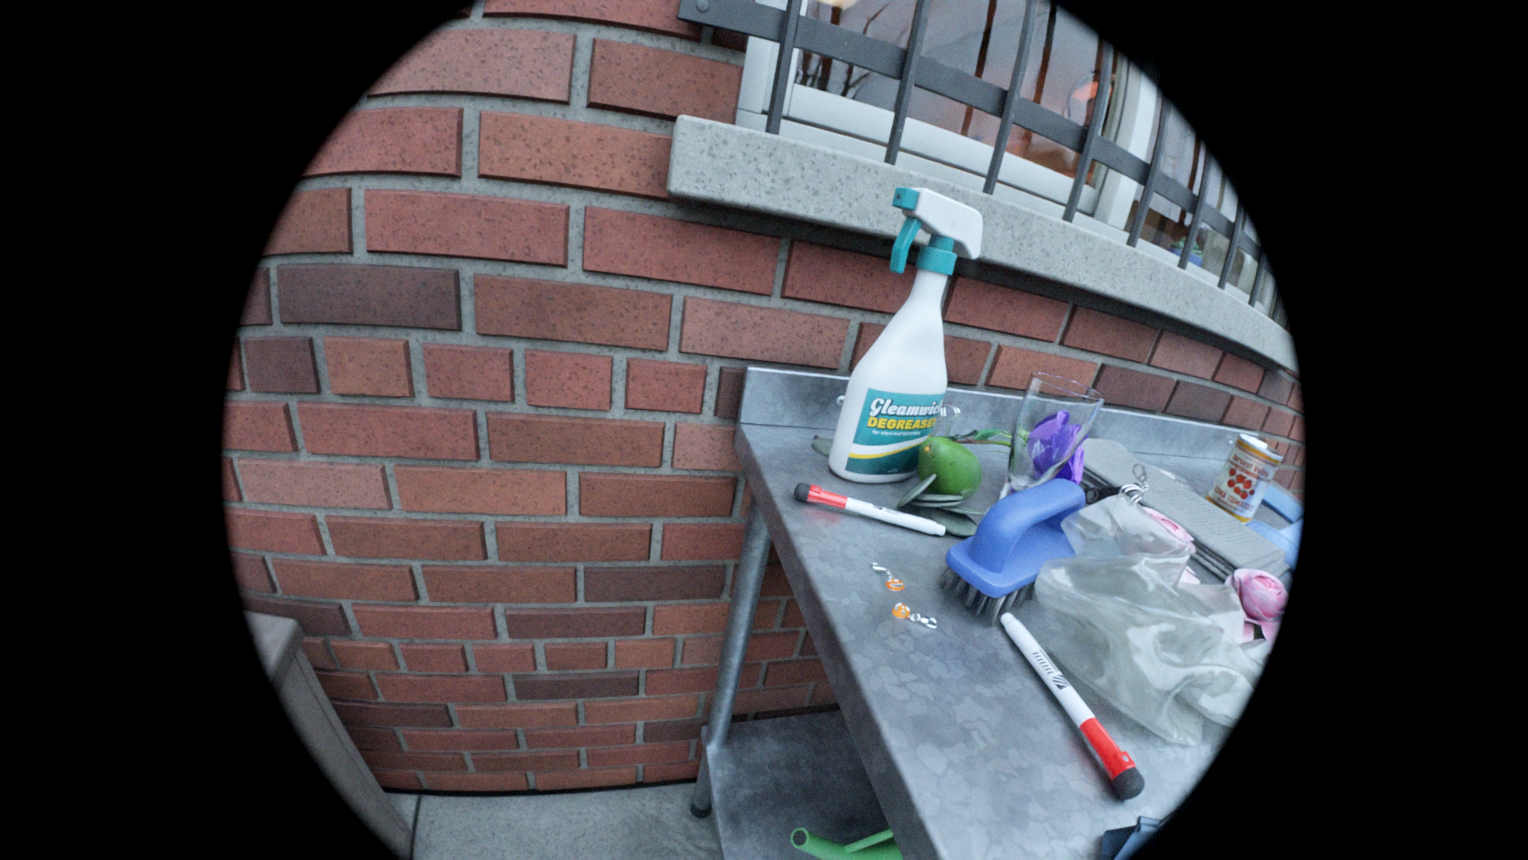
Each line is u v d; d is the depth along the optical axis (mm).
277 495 484
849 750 816
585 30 370
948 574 334
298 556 533
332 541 530
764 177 421
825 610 304
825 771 773
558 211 434
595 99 395
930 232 393
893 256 393
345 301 417
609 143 415
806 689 892
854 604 311
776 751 794
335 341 432
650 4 366
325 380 452
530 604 654
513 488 559
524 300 464
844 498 412
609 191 440
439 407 499
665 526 639
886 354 421
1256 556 428
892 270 398
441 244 420
